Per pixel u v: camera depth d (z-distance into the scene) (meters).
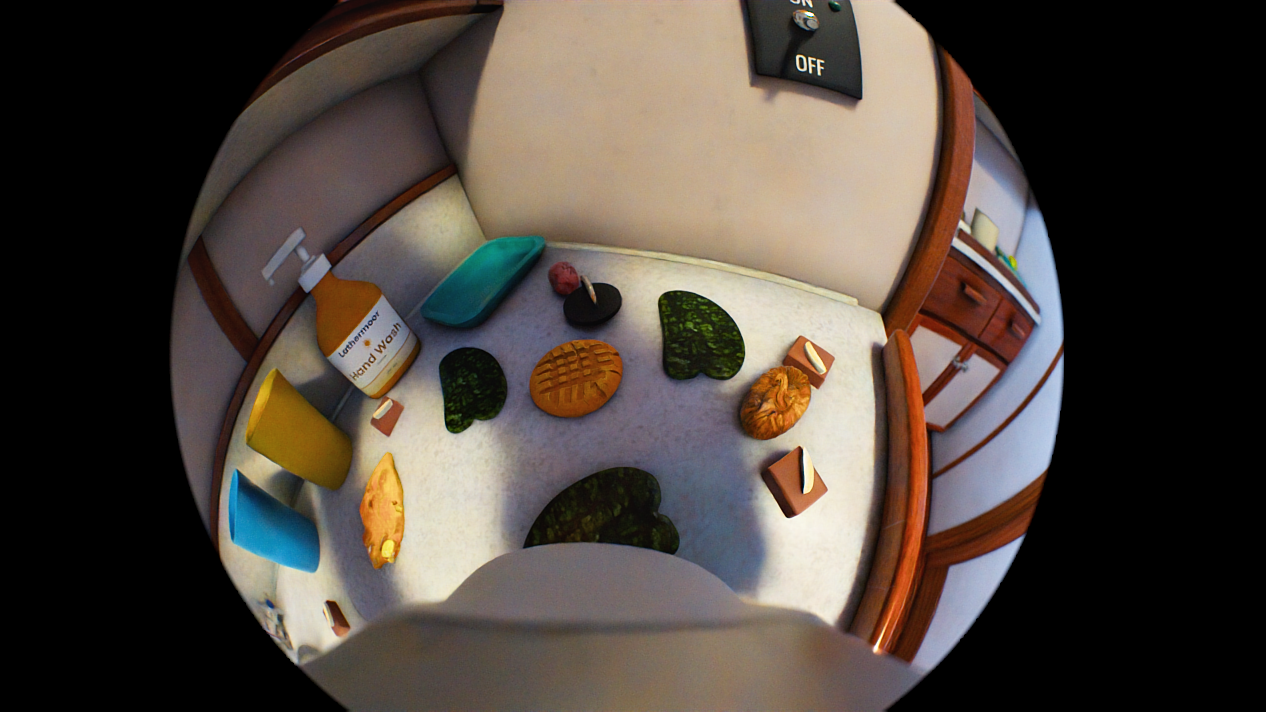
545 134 0.197
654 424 0.154
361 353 0.168
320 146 0.101
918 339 0.488
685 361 0.169
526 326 0.222
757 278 0.217
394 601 0.089
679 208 0.210
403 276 0.253
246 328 0.084
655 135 0.167
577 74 0.141
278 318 0.118
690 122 0.148
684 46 0.100
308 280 0.114
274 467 0.110
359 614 0.072
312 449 0.118
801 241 0.177
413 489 0.143
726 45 0.089
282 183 0.080
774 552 0.097
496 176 0.255
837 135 0.102
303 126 0.066
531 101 0.171
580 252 0.282
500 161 0.237
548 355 0.182
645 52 0.113
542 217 0.281
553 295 0.242
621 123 0.168
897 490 0.081
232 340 0.066
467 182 0.276
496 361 0.196
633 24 0.094
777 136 0.127
